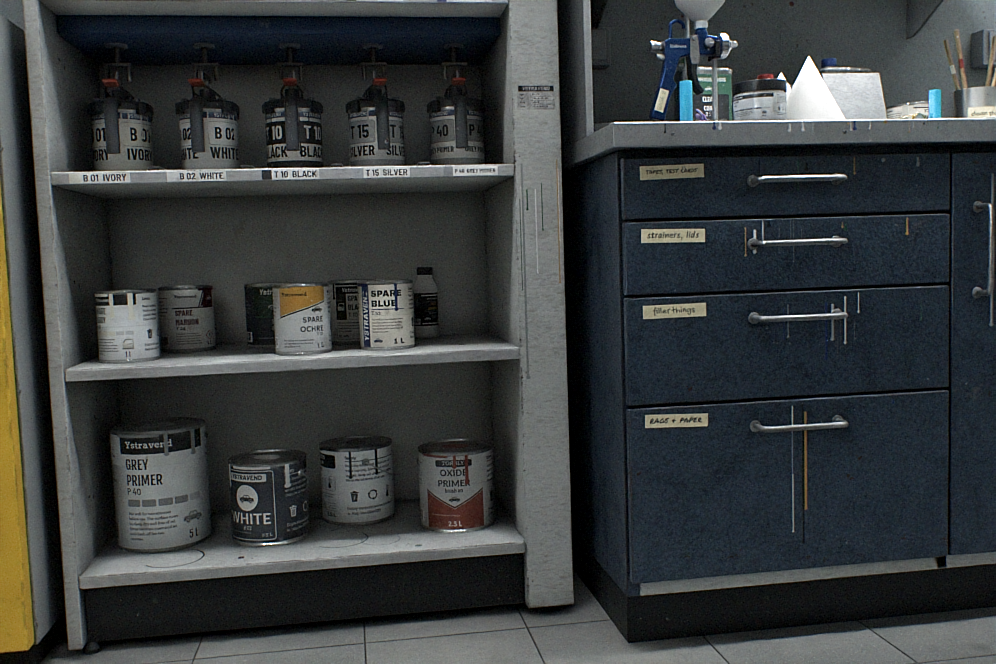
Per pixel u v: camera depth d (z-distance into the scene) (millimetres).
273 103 1811
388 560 1765
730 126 1556
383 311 1799
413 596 1806
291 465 1844
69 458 1662
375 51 1878
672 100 2205
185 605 1740
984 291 1645
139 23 1720
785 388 1628
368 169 1706
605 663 1607
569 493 1808
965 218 1658
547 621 1799
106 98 1717
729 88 1944
